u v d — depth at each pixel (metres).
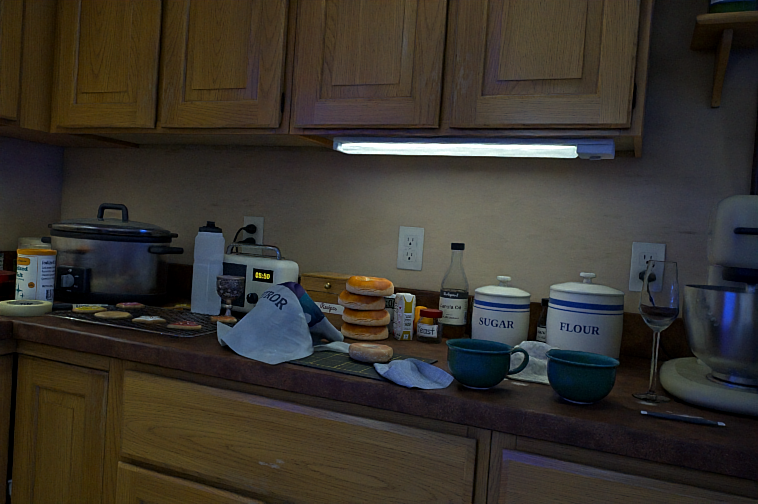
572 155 1.269
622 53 1.152
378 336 1.405
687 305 1.052
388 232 1.689
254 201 1.858
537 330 1.461
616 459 0.901
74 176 2.146
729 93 1.371
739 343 0.972
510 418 0.928
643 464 0.887
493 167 1.577
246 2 1.478
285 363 1.116
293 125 1.451
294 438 1.087
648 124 1.436
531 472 0.928
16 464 1.398
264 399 1.117
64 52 1.710
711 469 0.824
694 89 1.398
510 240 1.560
